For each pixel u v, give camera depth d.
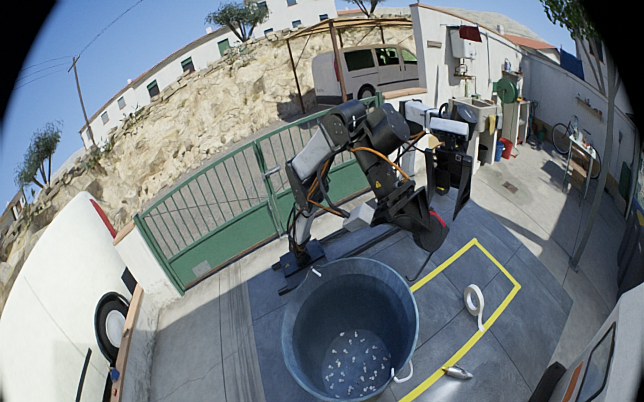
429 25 1.647
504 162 2.524
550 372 0.497
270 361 0.704
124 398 1.112
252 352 1.620
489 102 2.050
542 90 2.364
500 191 2.098
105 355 1.417
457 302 0.655
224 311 1.975
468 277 0.701
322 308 0.626
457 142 0.425
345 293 0.629
